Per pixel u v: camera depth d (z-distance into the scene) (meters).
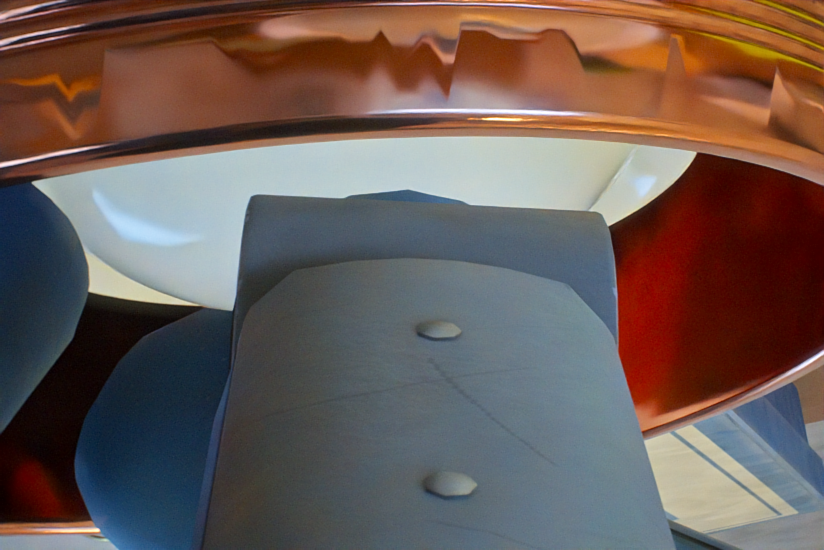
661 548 0.076
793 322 0.271
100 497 0.148
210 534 0.076
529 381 0.086
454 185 0.233
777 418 0.605
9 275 0.163
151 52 0.155
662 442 0.534
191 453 0.144
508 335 0.091
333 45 0.157
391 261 0.100
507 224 0.107
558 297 0.098
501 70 0.161
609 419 0.085
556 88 0.163
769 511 0.683
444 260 0.101
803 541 0.820
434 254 0.104
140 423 0.146
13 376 0.162
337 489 0.075
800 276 0.273
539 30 0.163
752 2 0.177
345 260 0.103
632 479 0.081
